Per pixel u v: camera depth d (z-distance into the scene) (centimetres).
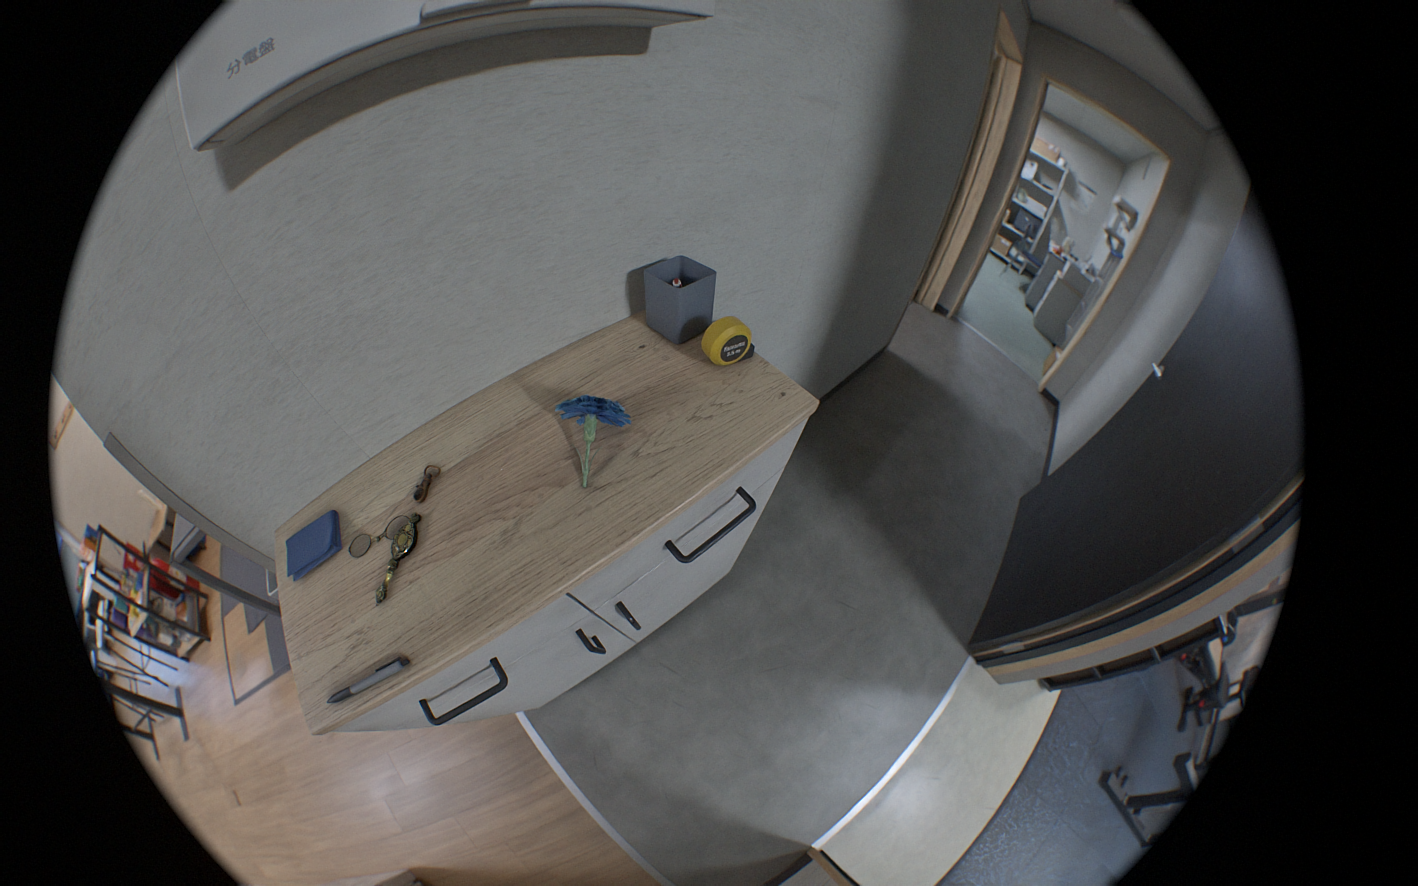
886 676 93.4
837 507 132.9
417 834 50.3
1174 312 47.8
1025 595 81.3
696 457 39.7
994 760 64.0
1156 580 28.2
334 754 59.9
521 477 37.7
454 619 28.0
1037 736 63.5
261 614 83.8
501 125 24.8
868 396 168.9
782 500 135.0
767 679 96.5
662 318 49.3
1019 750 62.8
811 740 83.1
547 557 32.6
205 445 17.8
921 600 108.5
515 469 38.3
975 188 146.6
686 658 101.1
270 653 75.0
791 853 58.2
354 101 13.6
